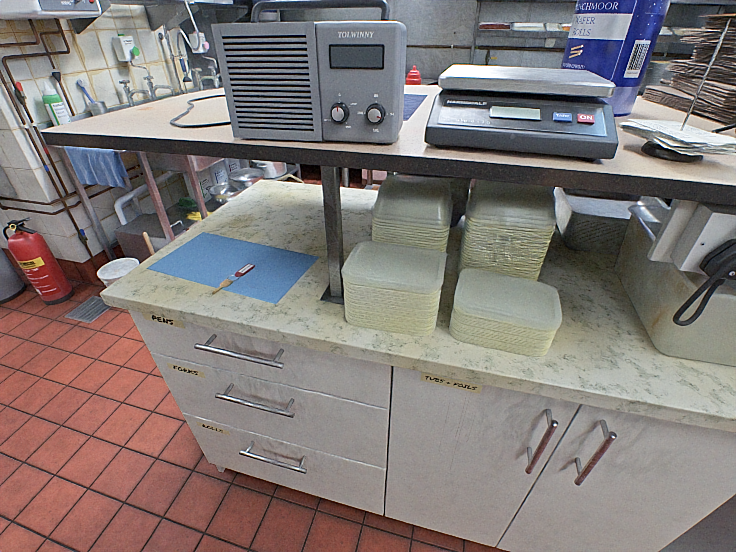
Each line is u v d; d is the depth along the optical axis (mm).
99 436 1371
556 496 765
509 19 2959
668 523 719
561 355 599
